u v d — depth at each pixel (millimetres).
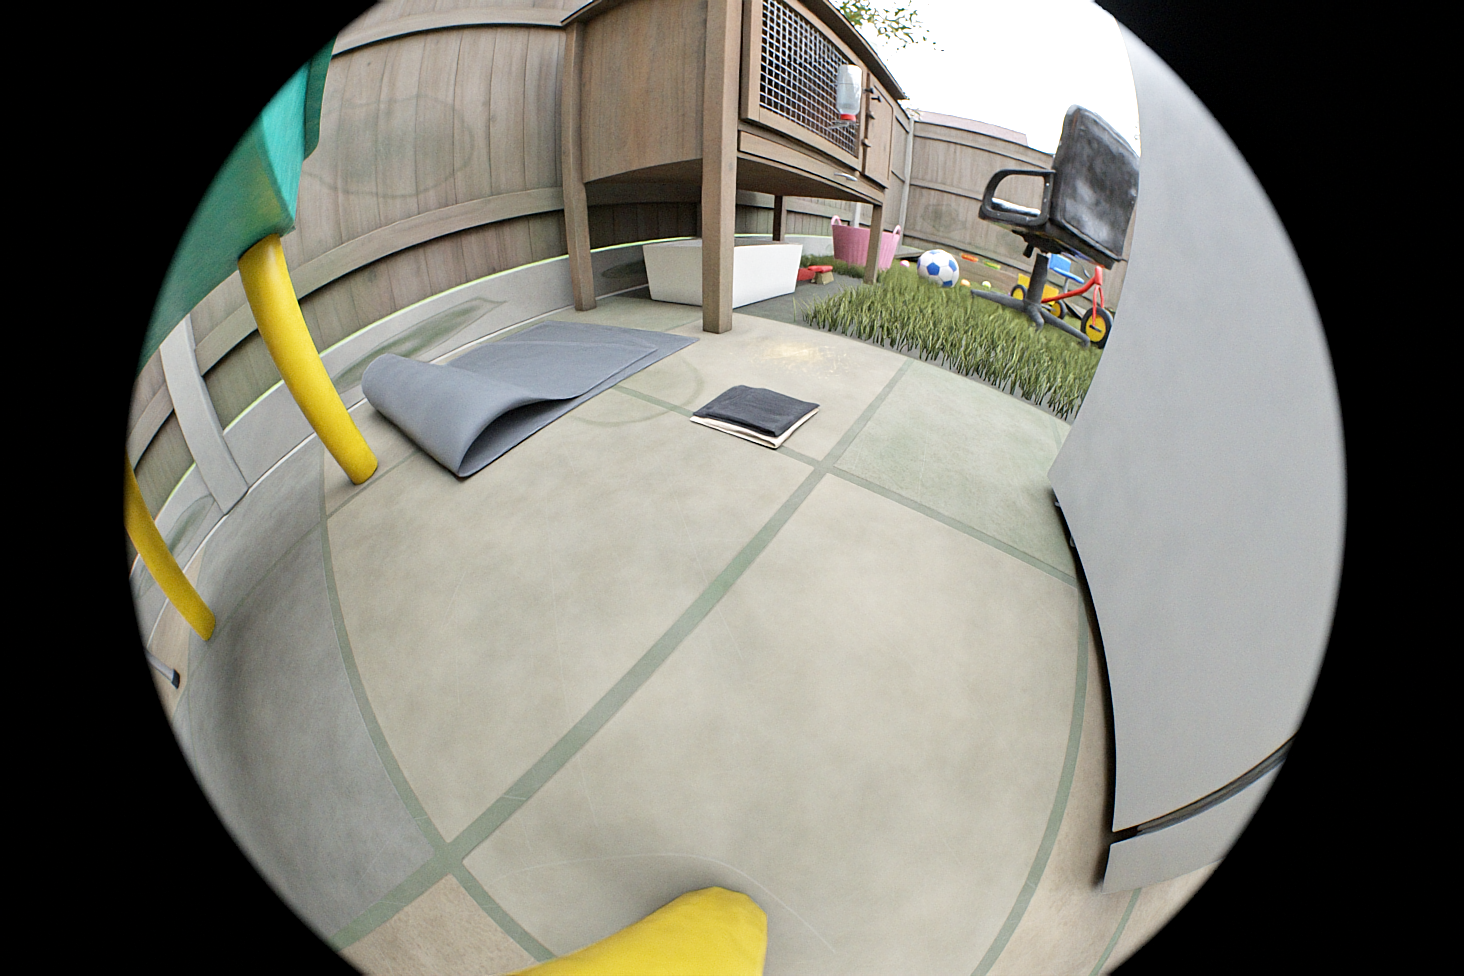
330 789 88
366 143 234
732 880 119
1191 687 78
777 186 938
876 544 297
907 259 2918
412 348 621
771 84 727
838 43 415
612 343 641
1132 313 184
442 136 382
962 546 294
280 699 113
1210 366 93
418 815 110
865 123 718
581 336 686
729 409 438
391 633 203
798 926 96
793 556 287
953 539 301
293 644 159
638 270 1095
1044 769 141
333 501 309
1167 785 55
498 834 119
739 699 202
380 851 74
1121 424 216
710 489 344
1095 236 720
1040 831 108
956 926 76
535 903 91
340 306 421
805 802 154
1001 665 207
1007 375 629
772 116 453
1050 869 83
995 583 262
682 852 131
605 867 119
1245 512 65
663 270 849
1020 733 166
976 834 122
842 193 927
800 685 209
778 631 238
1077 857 80
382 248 433
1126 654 155
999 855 106
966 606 248
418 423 359
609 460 375
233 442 251
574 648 221
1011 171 790
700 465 371
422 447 369
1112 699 151
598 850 126
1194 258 78
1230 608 65
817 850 131
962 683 201
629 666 215
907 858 120
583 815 141
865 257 1562
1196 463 117
